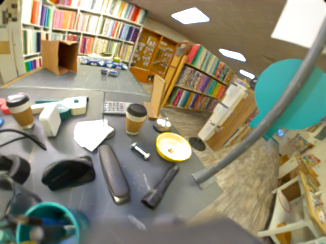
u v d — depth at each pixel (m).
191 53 2.166
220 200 1.115
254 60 2.753
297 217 0.698
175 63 2.342
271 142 5.029
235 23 1.451
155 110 0.497
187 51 2.230
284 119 0.128
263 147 3.526
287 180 1.696
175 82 2.442
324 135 1.525
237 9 1.011
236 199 1.176
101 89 0.549
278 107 0.124
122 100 0.528
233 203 1.109
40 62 1.582
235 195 1.236
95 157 0.236
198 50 2.094
